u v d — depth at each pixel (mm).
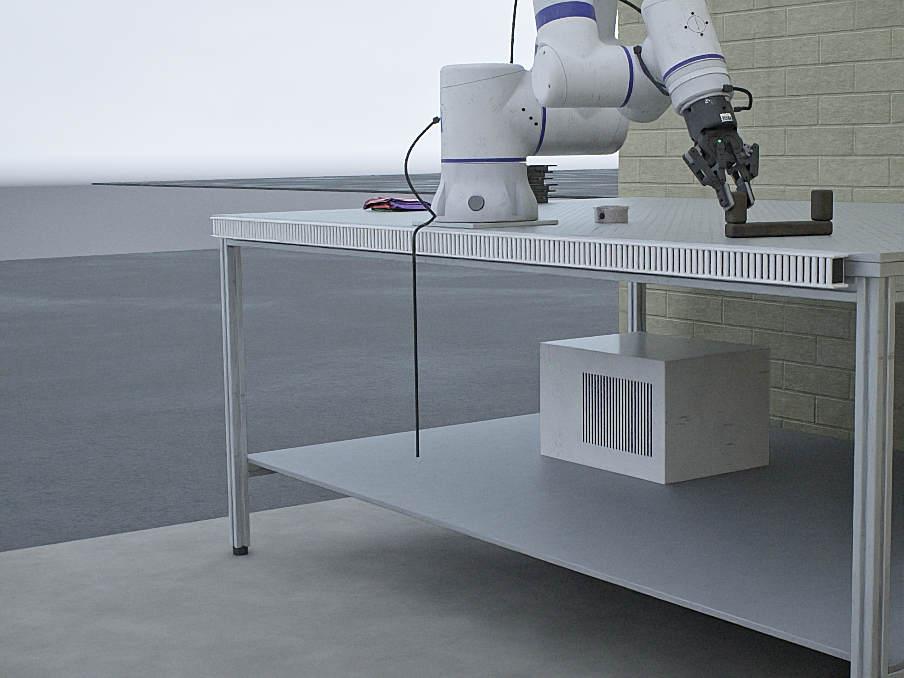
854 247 2103
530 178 3883
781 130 3932
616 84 2466
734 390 3324
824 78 3799
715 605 2379
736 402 3331
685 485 3219
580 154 2887
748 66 4011
